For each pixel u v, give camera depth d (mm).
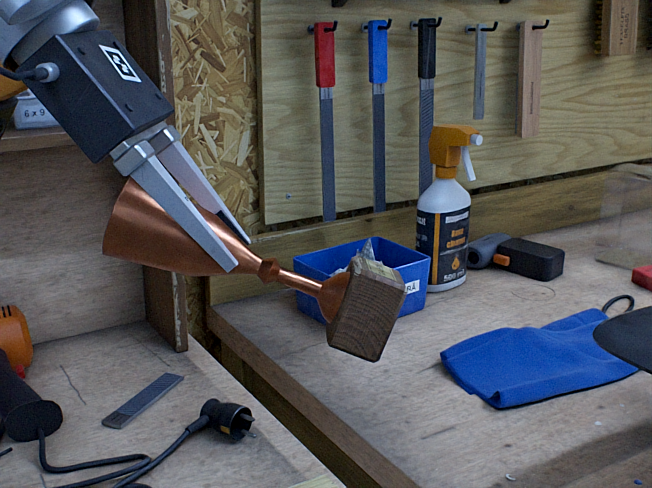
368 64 1230
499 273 1316
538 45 1353
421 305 1168
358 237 1288
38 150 992
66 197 1026
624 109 1572
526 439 864
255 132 1183
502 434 873
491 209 1428
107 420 880
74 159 1018
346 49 1202
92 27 541
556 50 1431
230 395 943
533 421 898
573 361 1021
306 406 967
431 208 1192
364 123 1256
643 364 658
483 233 1434
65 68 492
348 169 1265
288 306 1183
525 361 1009
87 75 492
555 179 1553
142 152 509
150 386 950
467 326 1126
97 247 1067
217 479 792
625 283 1281
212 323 1184
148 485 773
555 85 1454
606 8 1413
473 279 1290
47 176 1006
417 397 943
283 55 1150
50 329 1064
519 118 1374
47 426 852
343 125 1237
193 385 964
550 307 1190
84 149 505
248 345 1085
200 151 1145
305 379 980
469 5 1300
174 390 952
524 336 1036
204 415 860
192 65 1103
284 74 1159
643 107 1600
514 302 1206
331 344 551
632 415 912
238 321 1133
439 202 1191
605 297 1228
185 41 1089
